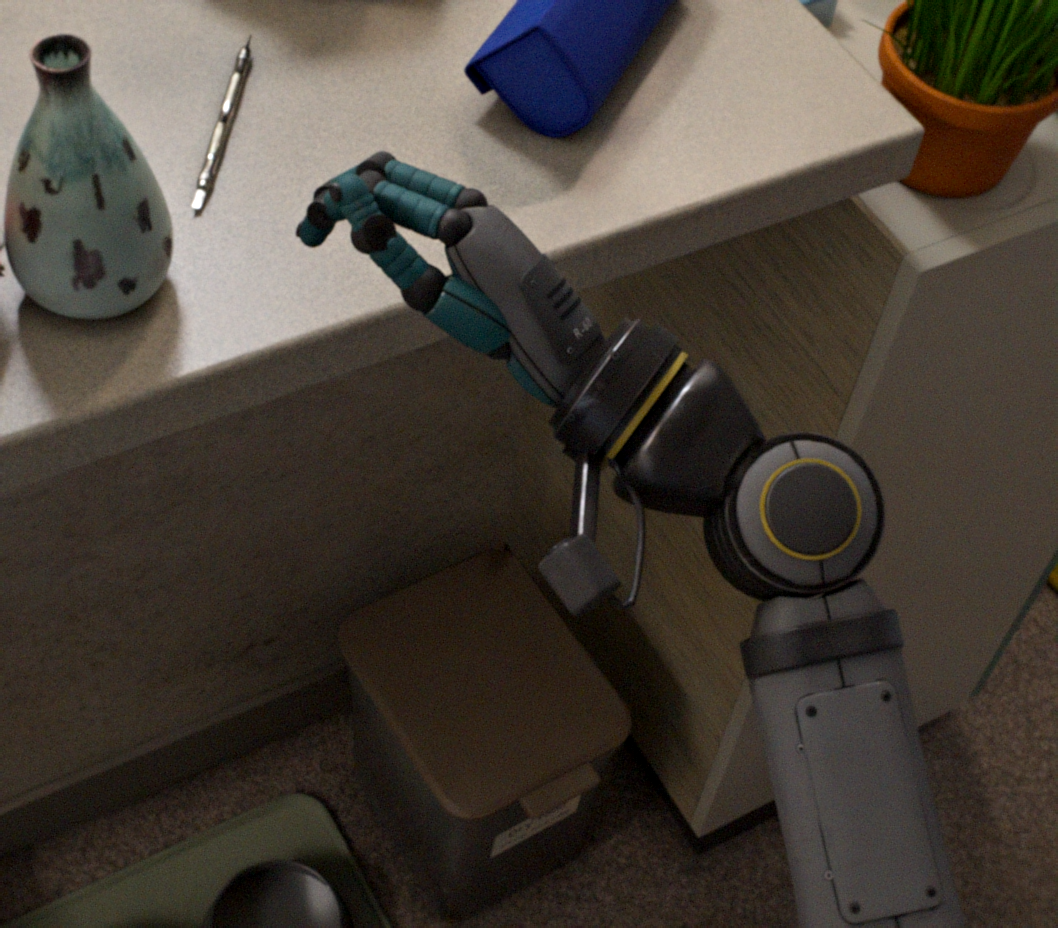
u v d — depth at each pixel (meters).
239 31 0.918
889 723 0.645
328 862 1.598
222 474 1.325
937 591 1.423
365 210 0.638
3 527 1.238
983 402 1.180
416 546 1.557
